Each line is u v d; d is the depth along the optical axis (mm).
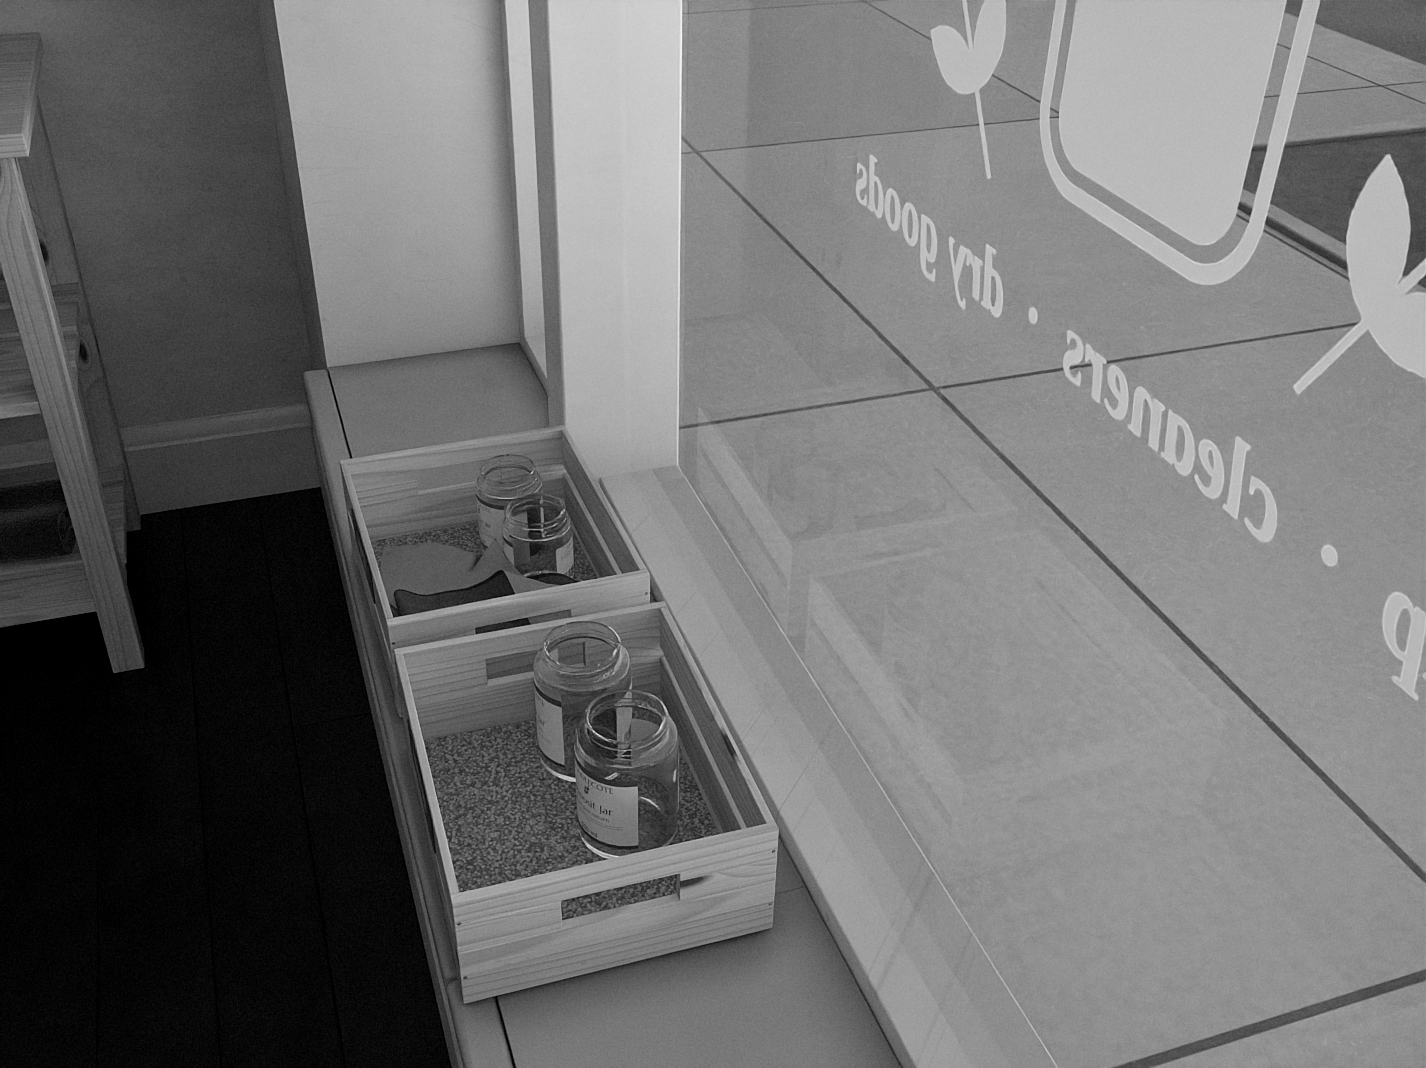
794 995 1075
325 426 1781
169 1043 1560
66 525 2132
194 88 2114
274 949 1669
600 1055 1028
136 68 2074
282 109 1891
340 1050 1556
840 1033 1047
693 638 1401
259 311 2329
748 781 1102
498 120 1812
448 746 1274
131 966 1645
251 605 2225
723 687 1339
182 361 2332
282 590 2259
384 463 1502
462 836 1183
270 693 2051
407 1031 1578
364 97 1743
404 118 1772
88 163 2122
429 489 1546
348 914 1714
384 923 1704
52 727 1982
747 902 1094
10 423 2294
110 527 1977
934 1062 1002
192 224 2219
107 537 1962
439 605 1425
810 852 1167
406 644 1277
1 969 1638
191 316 2297
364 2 1684
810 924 1132
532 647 1266
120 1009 1595
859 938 1093
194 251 2243
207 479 2439
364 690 2060
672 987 1079
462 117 1795
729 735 1145
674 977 1087
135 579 2277
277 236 2273
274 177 2222
